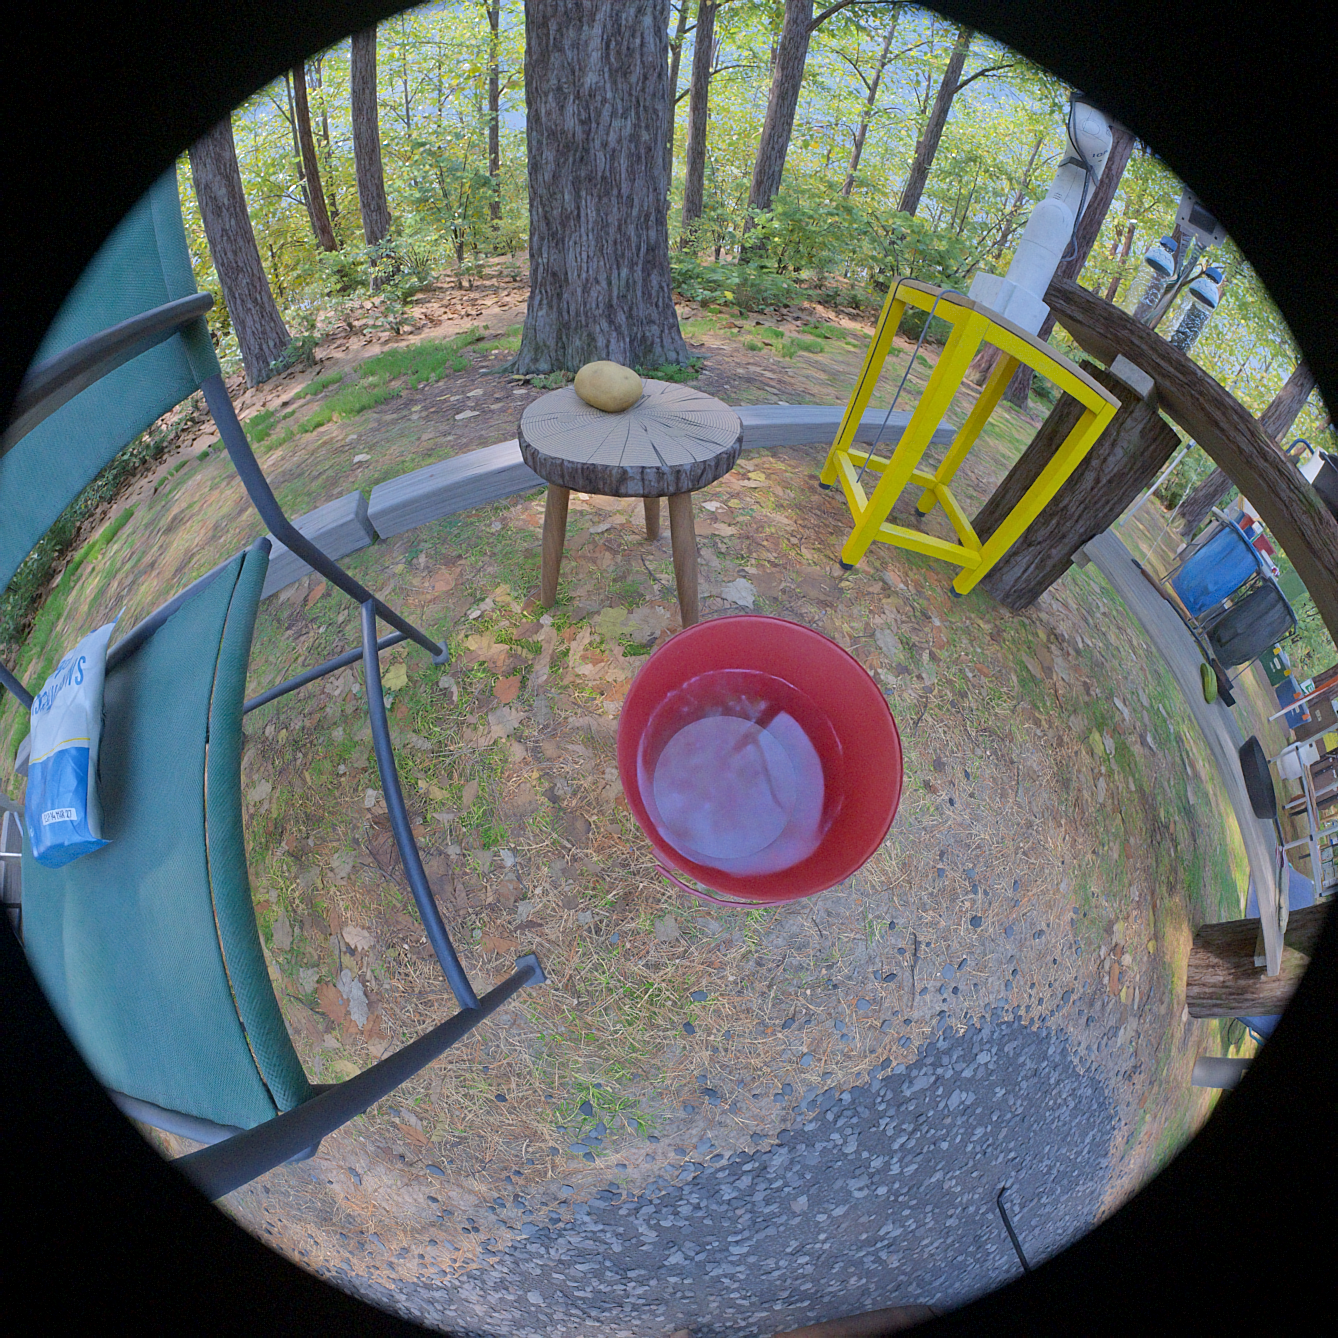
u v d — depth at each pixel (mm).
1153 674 799
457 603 687
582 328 1114
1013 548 737
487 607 687
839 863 301
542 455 361
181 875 92
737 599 737
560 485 387
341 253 3546
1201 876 386
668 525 837
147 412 83
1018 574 753
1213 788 541
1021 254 248
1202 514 2087
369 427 1121
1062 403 480
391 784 297
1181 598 1066
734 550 809
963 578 766
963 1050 322
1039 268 242
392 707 569
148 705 138
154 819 106
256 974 83
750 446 1061
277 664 582
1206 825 473
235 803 122
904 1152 230
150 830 103
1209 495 1847
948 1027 349
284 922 351
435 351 1704
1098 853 481
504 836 489
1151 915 374
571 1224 169
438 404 1200
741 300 2373
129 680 140
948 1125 245
